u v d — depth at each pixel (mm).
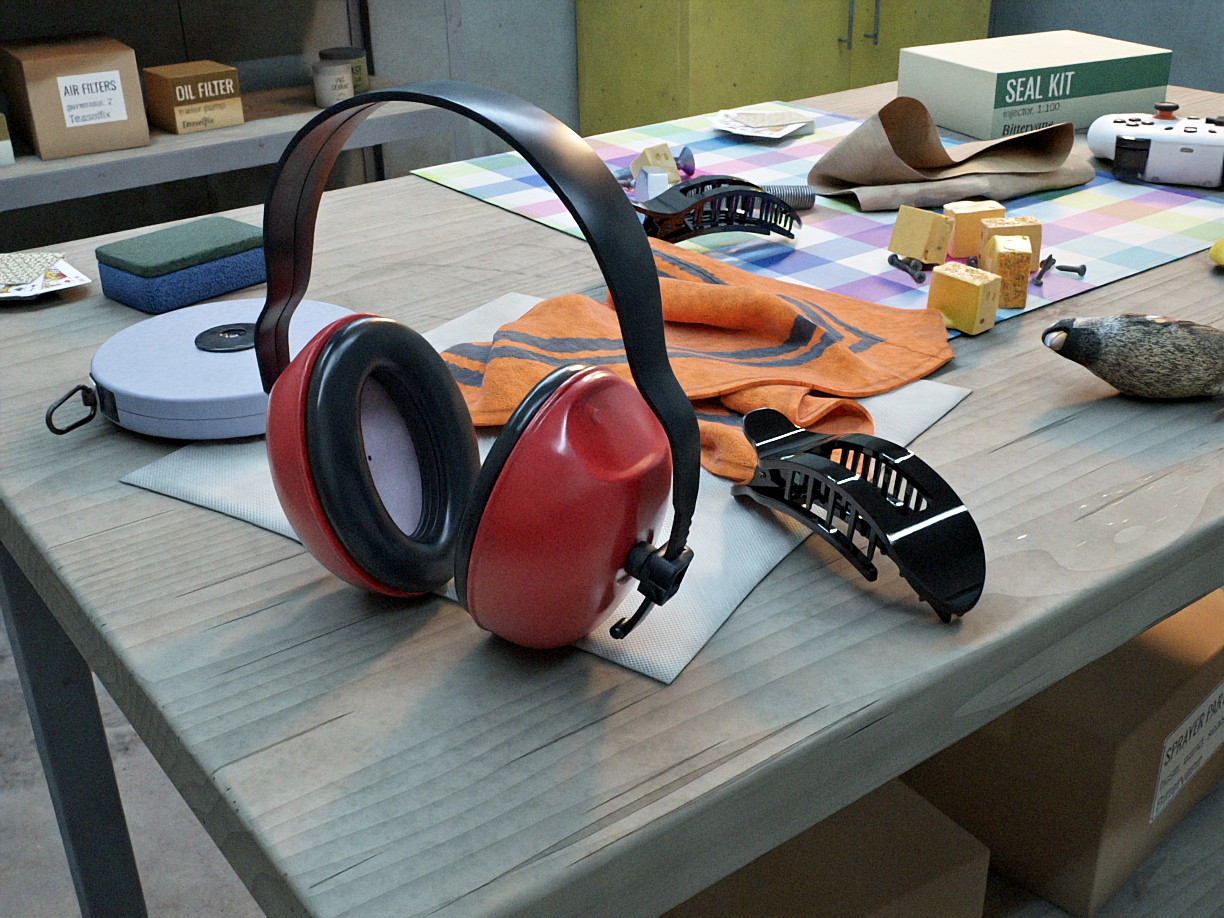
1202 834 1321
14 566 959
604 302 798
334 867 403
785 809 454
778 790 448
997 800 1248
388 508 533
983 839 1277
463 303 844
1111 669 1229
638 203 892
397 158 3353
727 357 733
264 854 414
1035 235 853
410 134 2847
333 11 3125
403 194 1076
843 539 526
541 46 3491
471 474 540
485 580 456
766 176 1094
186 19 2933
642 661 491
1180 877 1271
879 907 976
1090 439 651
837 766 464
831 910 974
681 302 764
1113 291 837
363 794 432
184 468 641
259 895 434
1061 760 1180
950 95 1220
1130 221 961
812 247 924
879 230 955
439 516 533
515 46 3445
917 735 489
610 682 483
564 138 428
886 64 3611
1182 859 1292
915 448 646
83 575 558
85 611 538
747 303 749
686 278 832
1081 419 671
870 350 749
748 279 844
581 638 491
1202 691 1254
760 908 978
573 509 438
